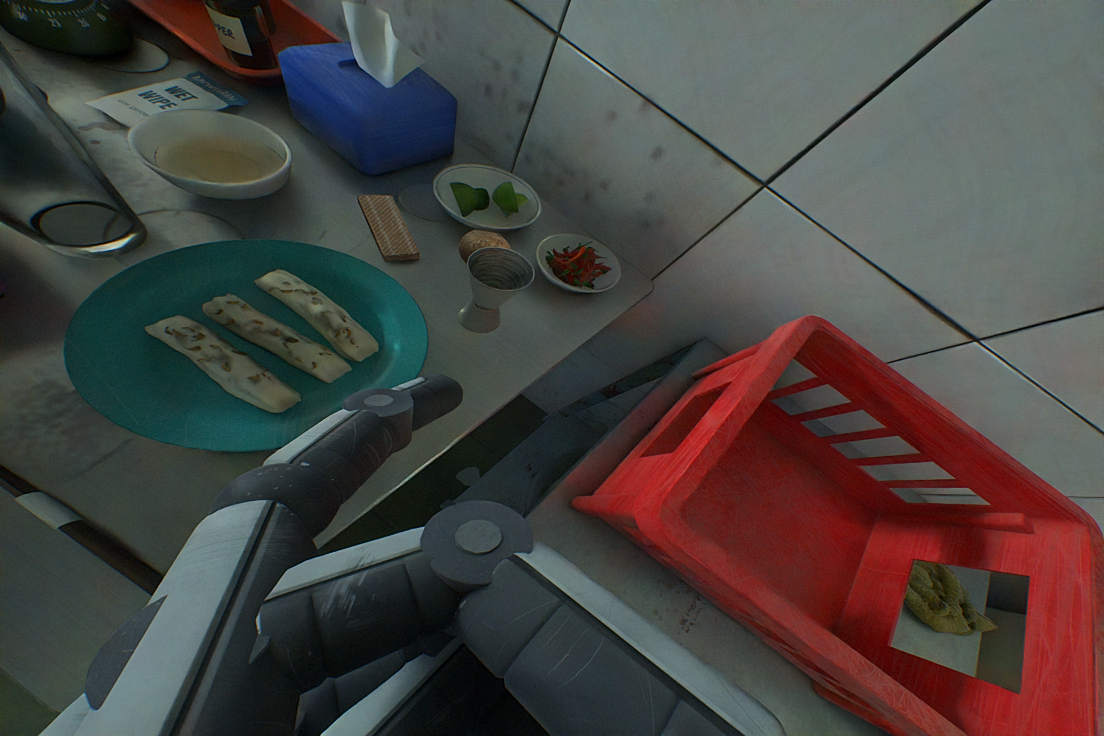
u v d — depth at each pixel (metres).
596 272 0.397
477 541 0.058
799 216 0.329
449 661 0.069
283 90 0.393
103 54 0.341
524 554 0.057
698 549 0.202
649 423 0.402
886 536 0.413
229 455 0.248
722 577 0.199
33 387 0.233
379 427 0.085
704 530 0.365
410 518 0.839
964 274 0.294
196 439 0.232
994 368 0.331
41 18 0.311
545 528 0.325
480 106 0.430
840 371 0.336
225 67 0.351
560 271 0.385
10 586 0.196
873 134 0.265
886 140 0.263
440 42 0.399
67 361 0.227
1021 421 0.351
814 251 0.344
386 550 0.055
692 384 0.442
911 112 0.247
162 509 0.227
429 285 0.347
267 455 0.254
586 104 0.361
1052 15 0.195
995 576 0.522
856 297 0.353
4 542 0.202
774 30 0.255
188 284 0.275
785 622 0.199
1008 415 0.354
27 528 0.207
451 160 0.423
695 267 0.427
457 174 0.390
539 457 0.841
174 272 0.270
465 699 0.065
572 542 0.327
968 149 0.245
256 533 0.053
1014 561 0.324
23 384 0.232
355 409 0.089
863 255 0.324
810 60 0.256
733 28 0.265
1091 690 0.242
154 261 0.268
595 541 0.333
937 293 0.314
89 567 0.208
